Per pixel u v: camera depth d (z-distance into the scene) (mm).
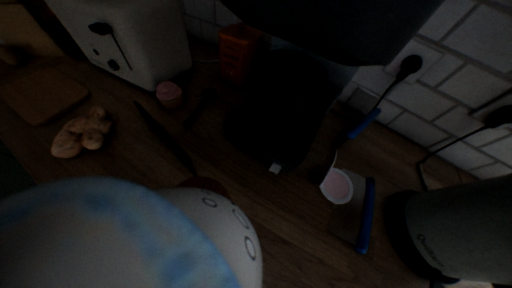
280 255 224
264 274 208
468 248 165
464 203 179
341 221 263
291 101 168
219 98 392
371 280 218
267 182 289
